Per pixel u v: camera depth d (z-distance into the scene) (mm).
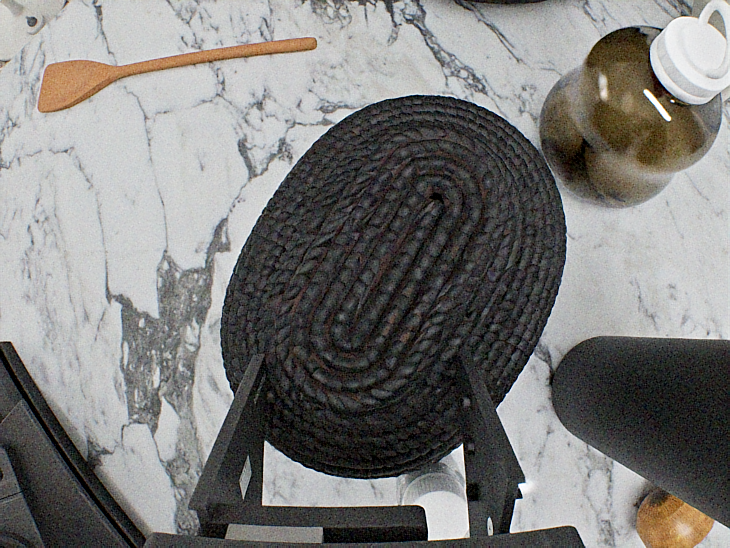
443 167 153
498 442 122
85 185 333
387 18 334
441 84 327
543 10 330
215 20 342
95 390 316
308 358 147
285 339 149
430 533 208
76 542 259
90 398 315
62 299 324
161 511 304
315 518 105
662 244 307
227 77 335
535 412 300
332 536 103
